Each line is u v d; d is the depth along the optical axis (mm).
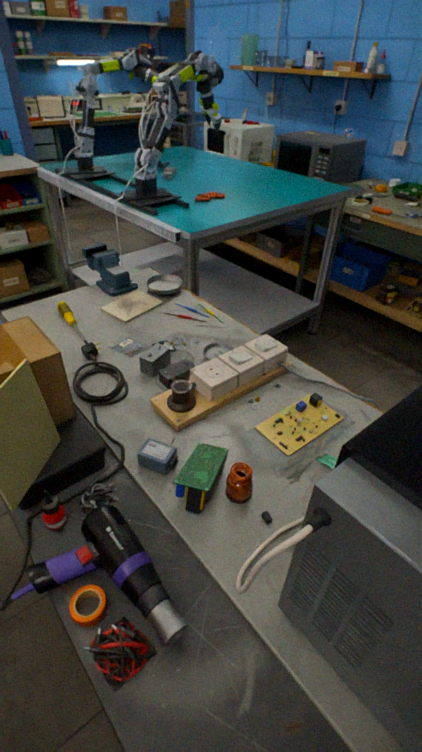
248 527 658
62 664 1234
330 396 911
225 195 1978
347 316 2883
